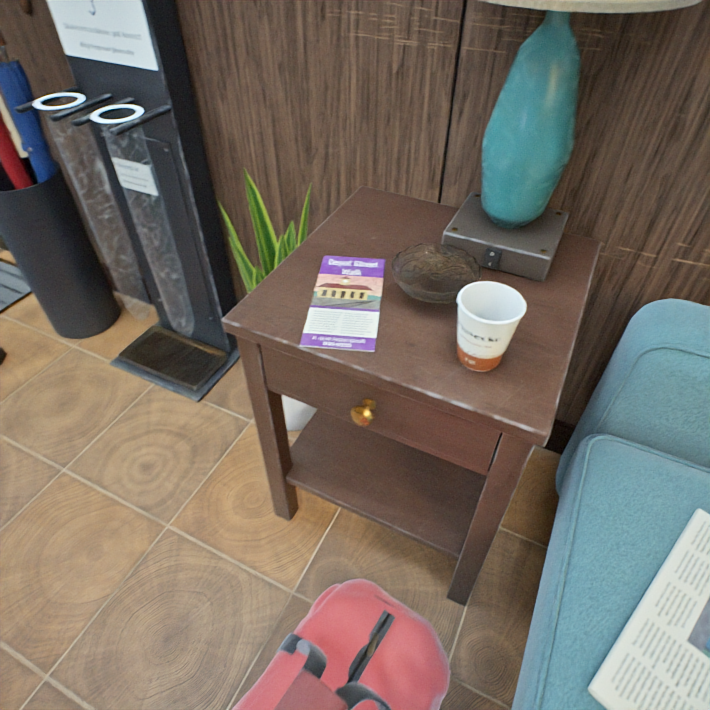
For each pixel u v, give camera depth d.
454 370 0.645
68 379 1.416
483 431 0.636
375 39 0.823
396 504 0.960
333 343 0.678
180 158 1.072
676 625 0.556
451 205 0.950
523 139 0.683
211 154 1.132
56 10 0.970
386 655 0.725
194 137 1.079
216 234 1.248
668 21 0.650
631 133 0.746
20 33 1.157
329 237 0.871
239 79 0.981
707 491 0.687
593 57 0.709
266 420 0.866
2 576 1.028
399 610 0.784
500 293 0.629
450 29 0.766
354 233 0.880
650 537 0.638
